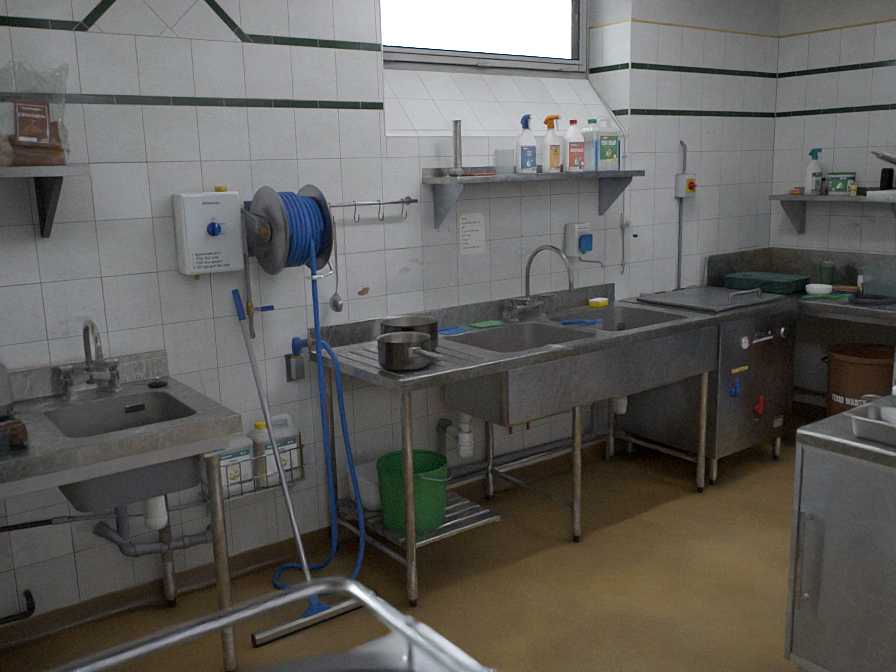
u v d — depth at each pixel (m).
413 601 3.183
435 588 3.323
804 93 5.093
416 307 3.829
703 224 4.994
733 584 3.290
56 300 2.910
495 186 4.004
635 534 3.754
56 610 3.057
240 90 3.193
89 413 2.821
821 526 2.381
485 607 3.170
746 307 4.249
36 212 2.833
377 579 3.408
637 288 4.721
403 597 3.260
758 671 2.729
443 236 3.863
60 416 2.768
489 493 4.153
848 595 2.344
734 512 3.958
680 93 4.702
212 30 3.098
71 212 2.898
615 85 4.530
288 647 2.940
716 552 3.561
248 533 3.483
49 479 2.333
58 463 2.303
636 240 4.659
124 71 2.936
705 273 4.994
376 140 3.579
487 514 3.428
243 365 3.362
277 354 3.445
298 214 3.069
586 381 3.525
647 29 4.471
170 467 2.604
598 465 4.620
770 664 2.765
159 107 3.024
